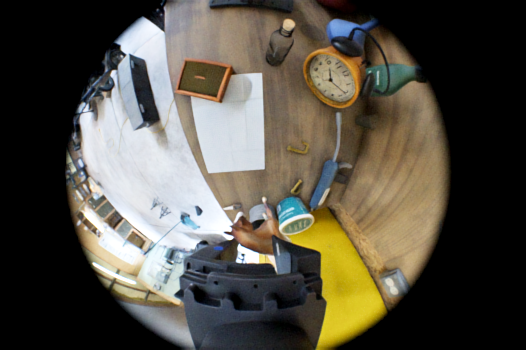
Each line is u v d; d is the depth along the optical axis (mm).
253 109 186
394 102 86
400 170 112
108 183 1084
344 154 258
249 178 275
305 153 240
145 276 1610
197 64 111
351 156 264
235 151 231
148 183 1225
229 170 256
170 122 832
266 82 158
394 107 91
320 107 186
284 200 325
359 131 217
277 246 84
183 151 1036
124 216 2018
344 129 215
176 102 153
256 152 237
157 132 853
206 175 259
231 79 149
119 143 744
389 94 70
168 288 1617
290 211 275
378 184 187
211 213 1681
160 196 1401
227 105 176
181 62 107
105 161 789
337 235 356
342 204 373
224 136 210
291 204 296
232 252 77
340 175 257
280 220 286
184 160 1098
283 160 254
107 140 628
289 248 65
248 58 127
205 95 143
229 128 202
